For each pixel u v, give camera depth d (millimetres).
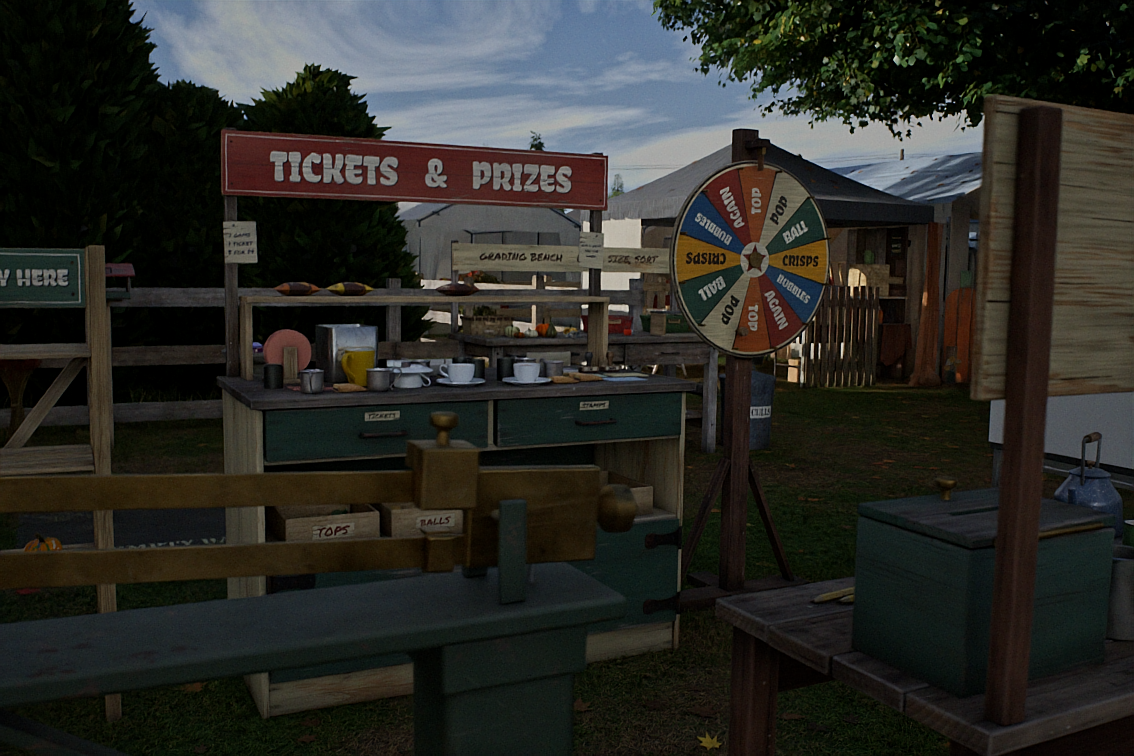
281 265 9013
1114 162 968
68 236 8256
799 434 8128
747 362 3891
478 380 3176
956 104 10457
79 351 2727
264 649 758
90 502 751
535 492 907
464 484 857
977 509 1109
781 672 1309
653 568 3356
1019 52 9603
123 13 8349
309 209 8884
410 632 807
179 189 8749
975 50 9030
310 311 9136
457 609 850
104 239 8309
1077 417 3149
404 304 8602
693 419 7379
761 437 7407
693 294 3697
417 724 918
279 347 3102
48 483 737
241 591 3093
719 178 3699
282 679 2846
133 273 6884
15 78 7887
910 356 12480
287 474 814
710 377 7166
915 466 6809
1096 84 9328
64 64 7917
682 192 11670
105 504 756
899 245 12325
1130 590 1154
